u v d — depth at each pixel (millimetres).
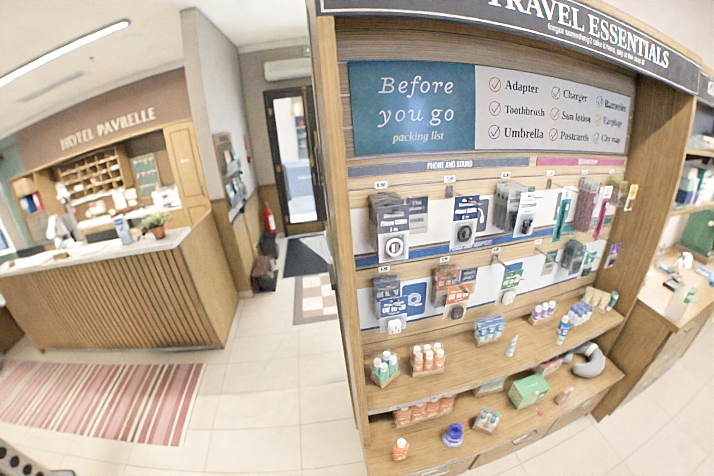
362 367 745
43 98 2113
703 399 951
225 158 2380
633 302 974
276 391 1767
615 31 426
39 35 1024
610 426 1105
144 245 1613
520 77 719
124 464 1109
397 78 683
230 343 2222
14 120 2270
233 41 2700
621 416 1130
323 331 2332
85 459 1058
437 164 813
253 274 2833
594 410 1202
